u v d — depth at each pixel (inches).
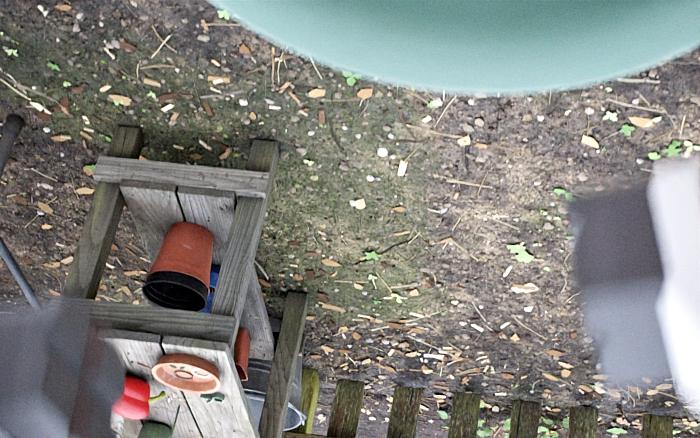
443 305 103.76
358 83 79.29
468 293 101.24
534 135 81.00
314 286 104.81
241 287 80.24
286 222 96.21
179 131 87.65
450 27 21.41
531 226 90.68
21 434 5.60
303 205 93.47
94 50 81.14
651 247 4.85
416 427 116.18
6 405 5.44
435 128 81.93
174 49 79.33
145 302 113.13
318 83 79.99
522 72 21.06
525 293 99.51
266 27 20.94
